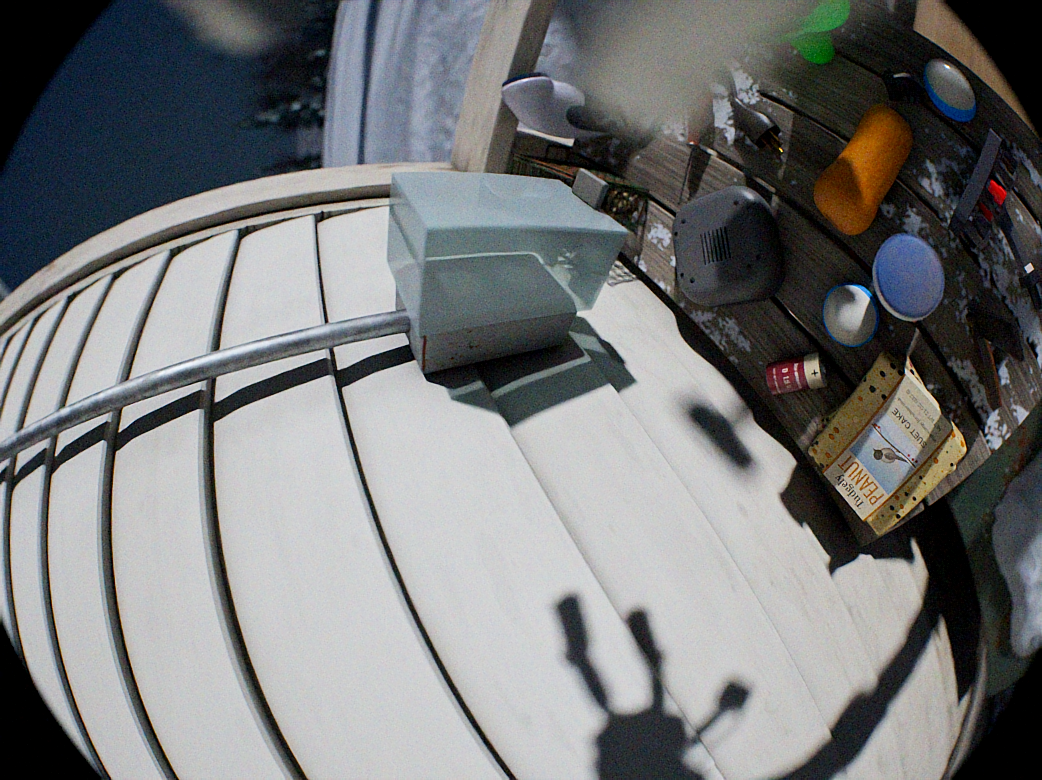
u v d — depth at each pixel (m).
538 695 0.141
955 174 0.081
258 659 0.113
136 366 0.178
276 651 0.118
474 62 0.378
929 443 0.138
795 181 0.228
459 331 0.230
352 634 0.136
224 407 0.194
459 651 0.152
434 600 0.167
